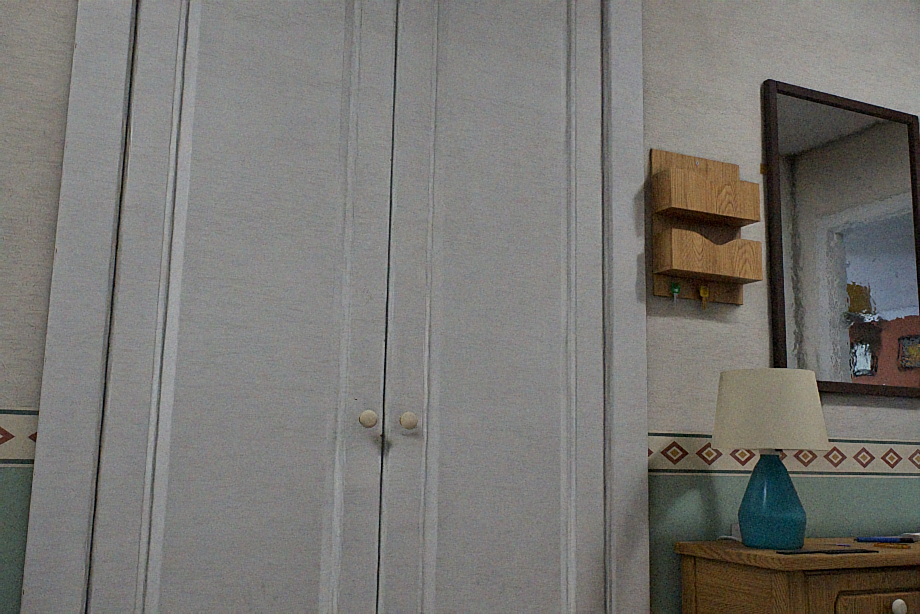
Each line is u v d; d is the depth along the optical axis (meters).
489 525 1.659
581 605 1.715
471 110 1.766
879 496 2.080
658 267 1.876
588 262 1.832
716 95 2.041
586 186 1.856
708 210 1.895
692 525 1.848
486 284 1.726
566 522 1.738
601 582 1.740
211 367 1.488
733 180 2.016
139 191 1.478
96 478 1.412
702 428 1.893
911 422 2.158
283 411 1.528
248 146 1.567
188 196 1.511
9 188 1.395
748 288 2.001
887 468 2.102
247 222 1.547
